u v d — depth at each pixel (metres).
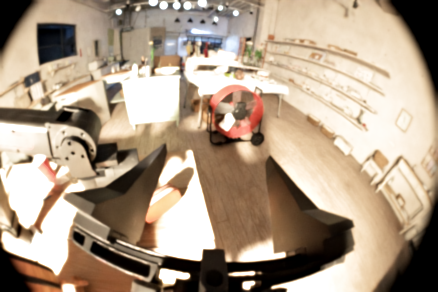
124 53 5.203
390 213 0.740
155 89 1.554
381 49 0.678
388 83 0.828
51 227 0.171
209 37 6.131
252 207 1.119
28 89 0.685
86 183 0.139
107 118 2.029
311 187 1.312
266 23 3.289
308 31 2.270
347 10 0.893
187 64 2.056
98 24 2.373
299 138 2.162
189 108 2.595
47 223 0.171
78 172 0.118
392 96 0.819
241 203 1.148
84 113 0.125
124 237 0.060
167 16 4.790
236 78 1.868
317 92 2.708
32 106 0.760
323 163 1.676
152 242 0.257
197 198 0.373
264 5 2.824
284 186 0.083
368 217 0.851
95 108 1.663
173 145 1.685
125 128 1.892
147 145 1.635
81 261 0.153
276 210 0.088
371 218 0.823
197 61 1.926
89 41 2.299
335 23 1.405
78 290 0.079
